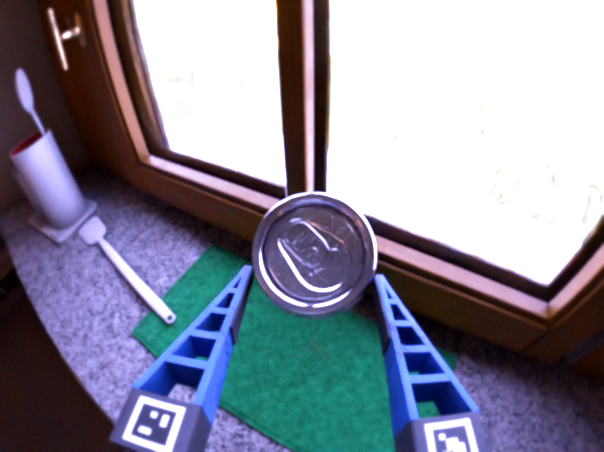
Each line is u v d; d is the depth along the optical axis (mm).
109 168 609
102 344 326
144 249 451
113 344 328
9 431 711
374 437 249
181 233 475
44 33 381
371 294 377
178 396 287
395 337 110
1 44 323
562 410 223
